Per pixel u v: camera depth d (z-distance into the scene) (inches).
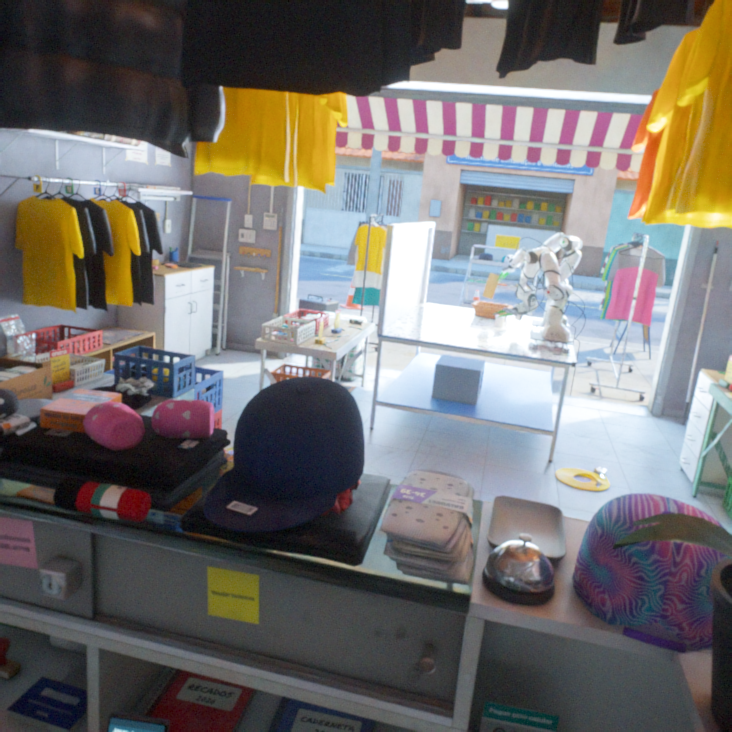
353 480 33.00
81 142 177.17
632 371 282.83
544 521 35.68
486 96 211.70
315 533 30.47
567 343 177.84
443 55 197.92
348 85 30.96
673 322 213.47
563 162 265.43
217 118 56.55
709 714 22.76
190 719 38.38
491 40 193.98
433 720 29.68
